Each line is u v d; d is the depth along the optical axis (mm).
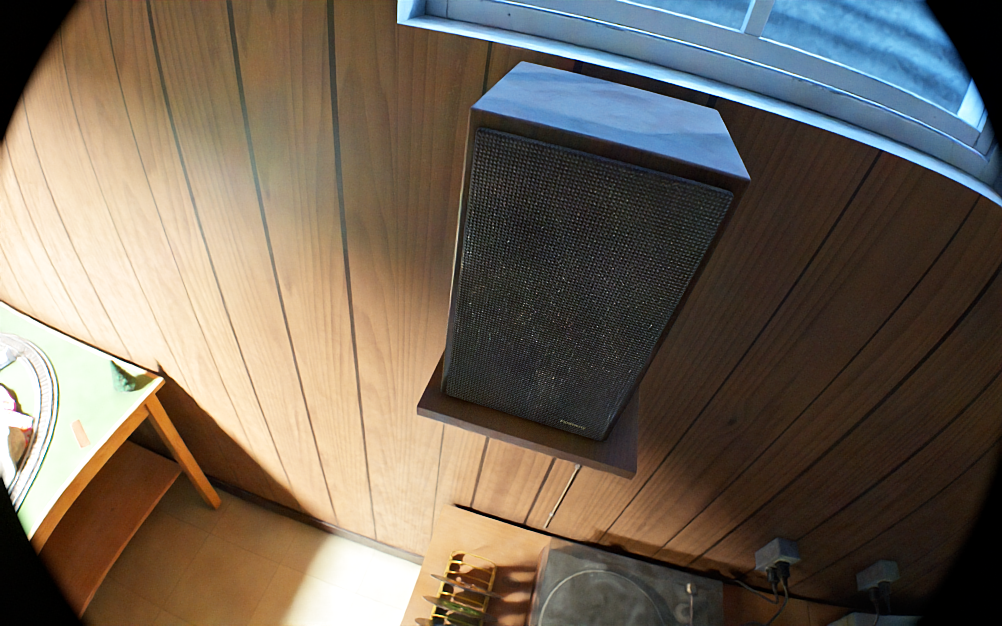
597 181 343
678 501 974
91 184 805
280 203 719
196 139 677
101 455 1065
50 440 986
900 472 757
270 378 1069
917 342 587
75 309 1144
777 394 714
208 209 767
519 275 418
